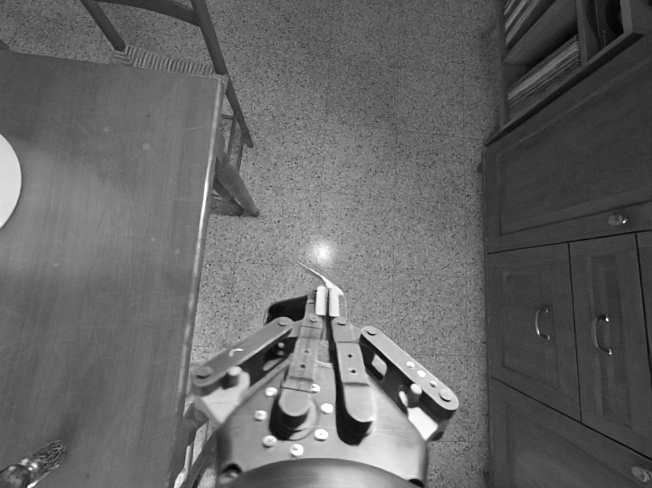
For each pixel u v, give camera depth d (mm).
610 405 690
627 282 672
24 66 450
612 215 691
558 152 887
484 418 1196
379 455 89
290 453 86
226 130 1259
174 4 646
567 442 797
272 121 1288
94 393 395
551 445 840
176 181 450
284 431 93
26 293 404
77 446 383
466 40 1469
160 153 453
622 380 673
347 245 1242
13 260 408
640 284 647
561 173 871
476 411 1197
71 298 409
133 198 439
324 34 1384
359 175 1296
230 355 120
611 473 681
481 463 1168
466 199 1336
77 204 428
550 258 888
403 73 1399
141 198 440
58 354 397
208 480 1054
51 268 412
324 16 1398
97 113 452
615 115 726
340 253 1233
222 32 1326
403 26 1440
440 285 1261
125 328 411
